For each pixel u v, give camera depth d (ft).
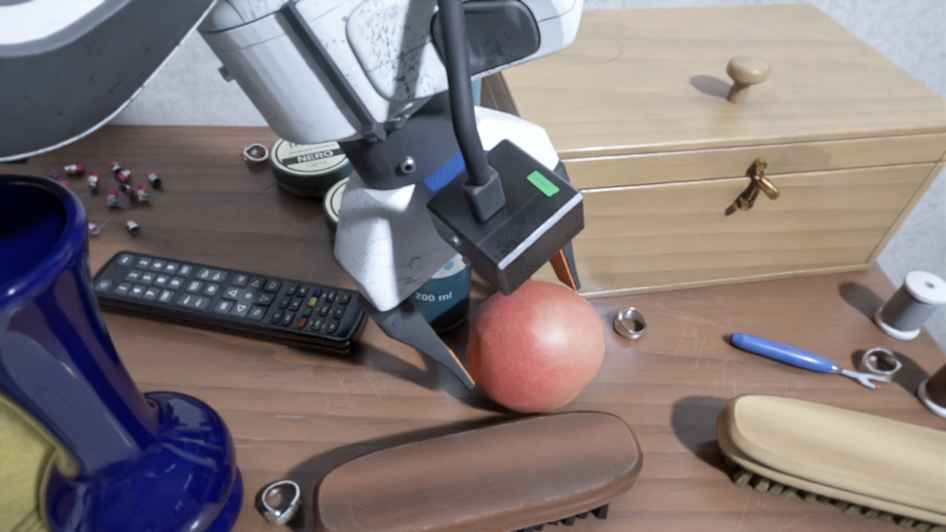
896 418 1.231
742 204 1.246
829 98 1.273
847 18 1.793
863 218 1.387
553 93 1.247
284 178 1.626
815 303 1.451
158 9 0.417
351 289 1.347
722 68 1.354
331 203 1.524
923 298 1.290
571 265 1.116
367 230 0.814
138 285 1.329
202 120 1.946
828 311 1.434
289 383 1.240
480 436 1.009
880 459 1.024
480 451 0.988
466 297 1.319
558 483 0.955
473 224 0.684
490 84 1.433
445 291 1.246
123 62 0.420
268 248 1.520
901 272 2.637
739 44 1.446
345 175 1.660
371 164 0.771
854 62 1.399
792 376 1.296
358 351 1.303
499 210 0.687
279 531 1.029
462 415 1.201
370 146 0.745
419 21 0.583
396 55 0.603
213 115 1.935
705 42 1.447
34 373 0.640
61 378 0.670
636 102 1.233
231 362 1.271
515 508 0.927
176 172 1.728
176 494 0.865
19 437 1.073
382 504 0.921
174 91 1.869
